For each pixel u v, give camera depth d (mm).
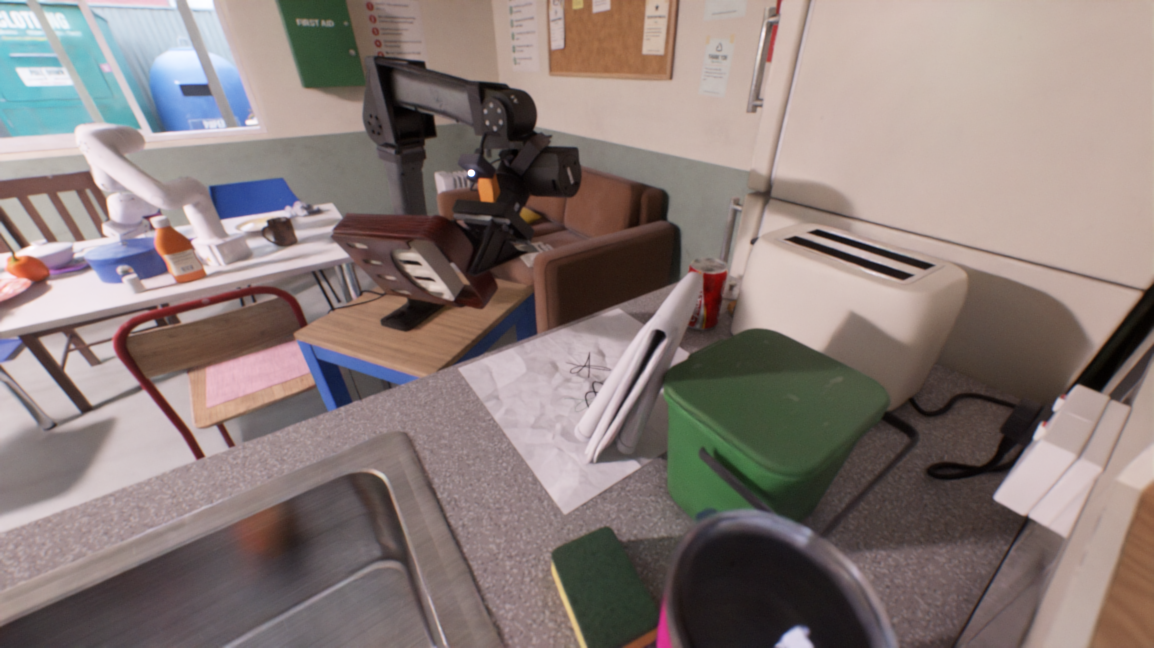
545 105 2932
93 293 1303
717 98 1840
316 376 898
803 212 849
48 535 444
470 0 3004
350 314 908
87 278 1395
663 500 474
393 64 592
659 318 379
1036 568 289
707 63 1826
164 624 453
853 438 344
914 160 676
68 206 2337
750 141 1776
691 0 1797
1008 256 629
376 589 556
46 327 1172
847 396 381
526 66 2973
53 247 1429
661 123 2138
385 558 584
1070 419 347
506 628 368
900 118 674
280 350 1509
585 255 1946
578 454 529
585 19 2330
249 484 496
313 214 1967
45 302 1256
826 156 782
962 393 611
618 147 2455
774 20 816
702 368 417
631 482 494
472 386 641
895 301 498
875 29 666
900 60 652
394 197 766
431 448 540
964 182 635
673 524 449
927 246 698
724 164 1913
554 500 474
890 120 686
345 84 2684
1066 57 521
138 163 2419
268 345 1540
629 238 2074
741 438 339
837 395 382
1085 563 226
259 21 2451
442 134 3281
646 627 340
